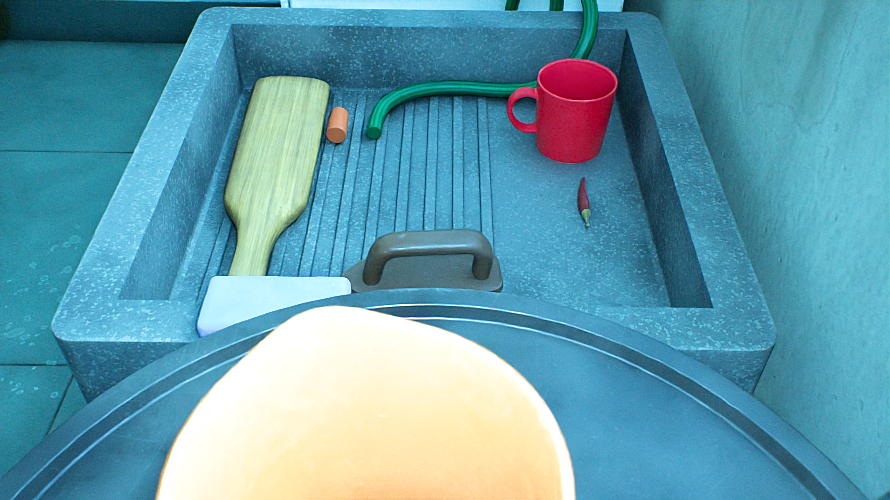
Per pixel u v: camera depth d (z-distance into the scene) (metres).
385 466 0.305
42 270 1.442
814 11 0.622
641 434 0.374
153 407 0.386
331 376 0.278
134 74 1.917
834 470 0.355
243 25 0.907
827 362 0.592
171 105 0.786
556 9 0.976
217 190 0.826
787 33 0.670
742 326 0.584
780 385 0.673
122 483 0.355
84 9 1.966
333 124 0.870
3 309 1.374
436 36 0.912
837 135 0.582
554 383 0.396
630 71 0.881
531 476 0.249
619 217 0.799
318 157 0.868
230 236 0.776
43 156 1.683
